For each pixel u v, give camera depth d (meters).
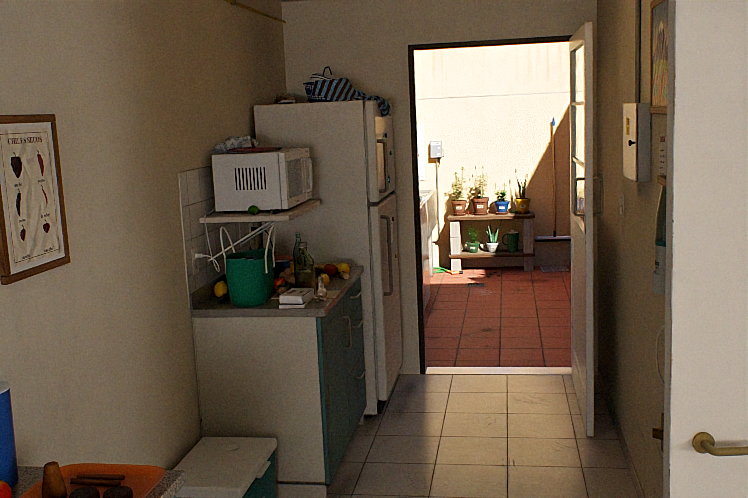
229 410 3.665
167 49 3.427
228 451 3.427
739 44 1.555
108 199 2.895
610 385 4.607
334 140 4.438
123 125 3.019
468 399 4.942
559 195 8.804
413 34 5.102
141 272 3.144
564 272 8.552
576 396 4.909
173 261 3.446
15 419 2.327
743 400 1.667
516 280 8.267
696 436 1.671
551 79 8.620
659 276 2.415
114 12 2.967
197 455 3.400
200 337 3.629
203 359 3.644
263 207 3.782
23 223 2.355
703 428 1.676
